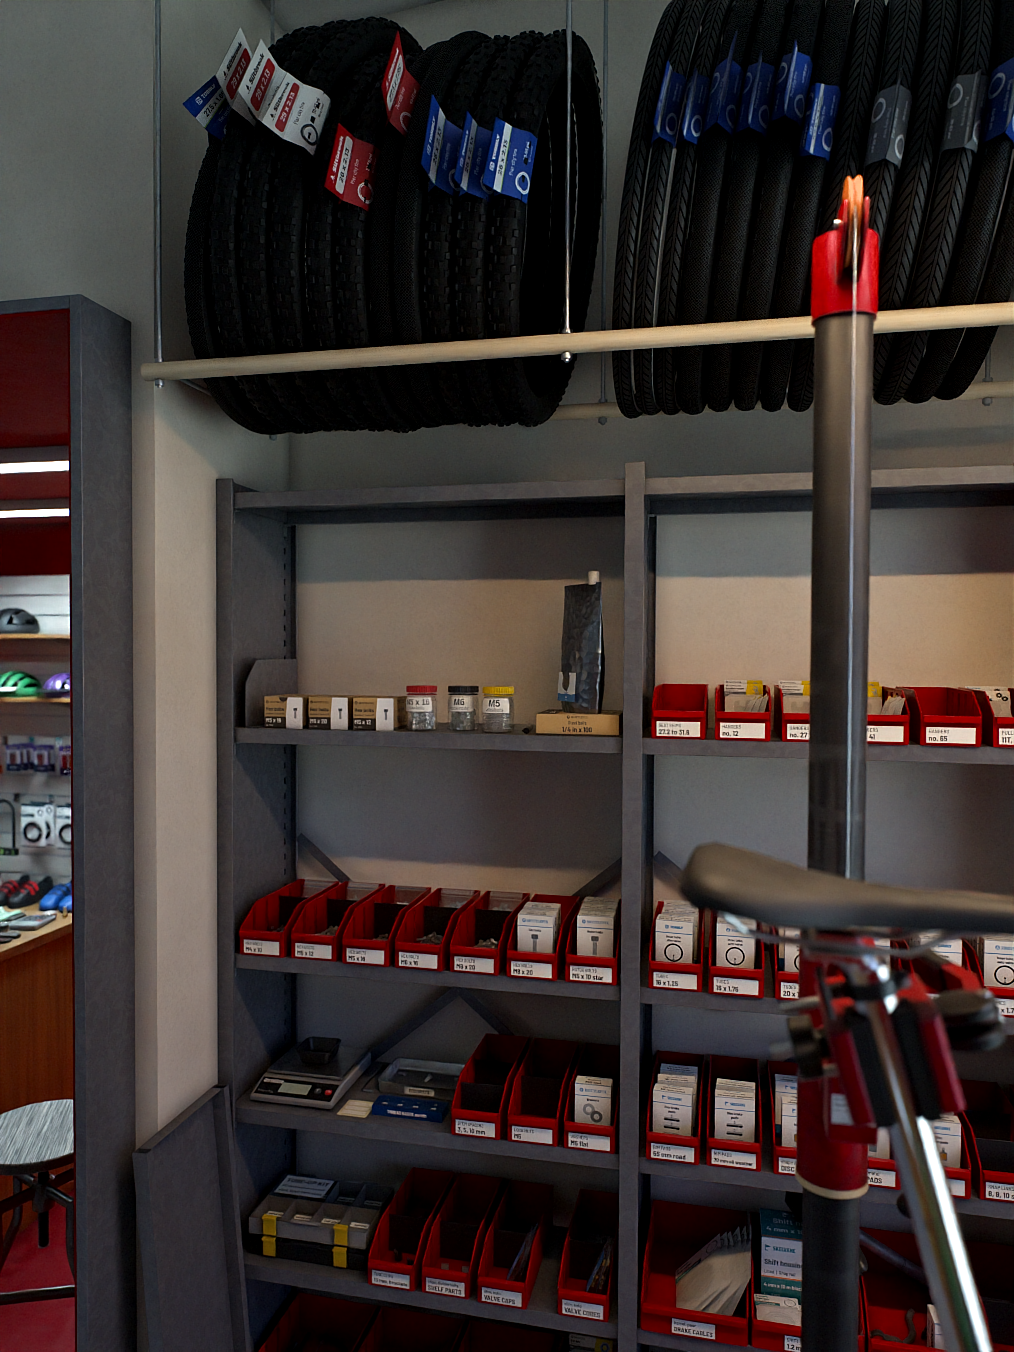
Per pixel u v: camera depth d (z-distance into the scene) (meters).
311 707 2.101
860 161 1.415
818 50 1.428
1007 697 2.014
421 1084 2.258
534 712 2.321
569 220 1.597
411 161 1.530
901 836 2.140
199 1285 2.015
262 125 1.569
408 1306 2.434
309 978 2.472
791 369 1.958
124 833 1.887
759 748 1.870
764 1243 2.030
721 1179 1.908
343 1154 2.463
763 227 1.448
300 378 1.768
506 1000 2.355
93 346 1.779
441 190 1.537
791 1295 2.021
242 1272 2.122
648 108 1.450
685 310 1.546
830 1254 1.105
